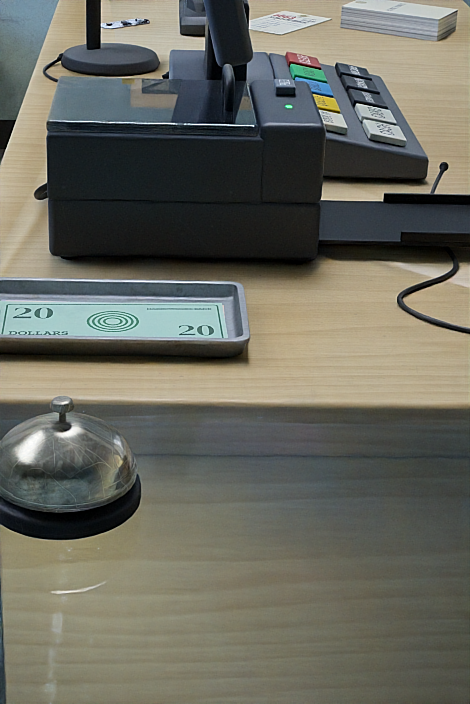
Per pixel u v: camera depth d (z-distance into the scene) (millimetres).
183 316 953
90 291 987
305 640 937
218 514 890
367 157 1255
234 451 871
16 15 4311
